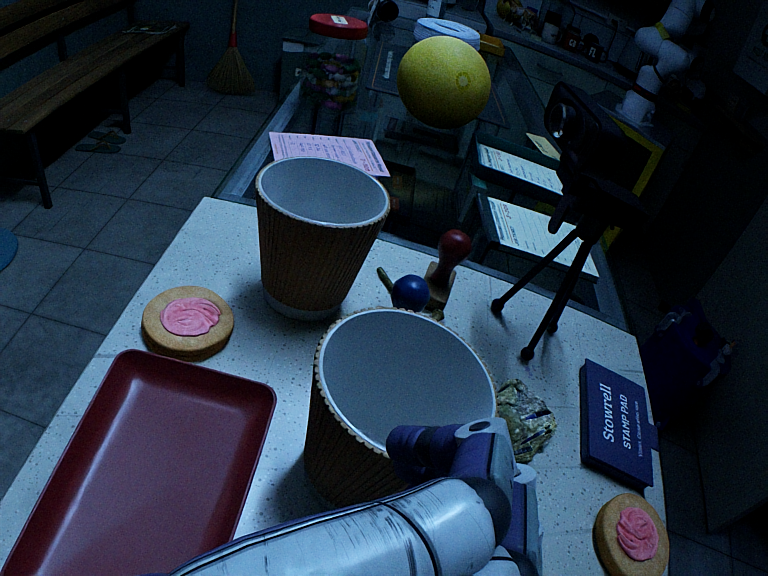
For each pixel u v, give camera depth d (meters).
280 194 0.373
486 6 1.742
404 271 0.432
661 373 1.138
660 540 0.248
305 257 0.333
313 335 0.392
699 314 1.044
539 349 0.371
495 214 0.470
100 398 0.348
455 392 0.255
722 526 0.966
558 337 0.378
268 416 0.327
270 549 0.079
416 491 0.082
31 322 1.703
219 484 0.321
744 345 0.988
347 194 0.362
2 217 2.105
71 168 2.310
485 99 0.527
